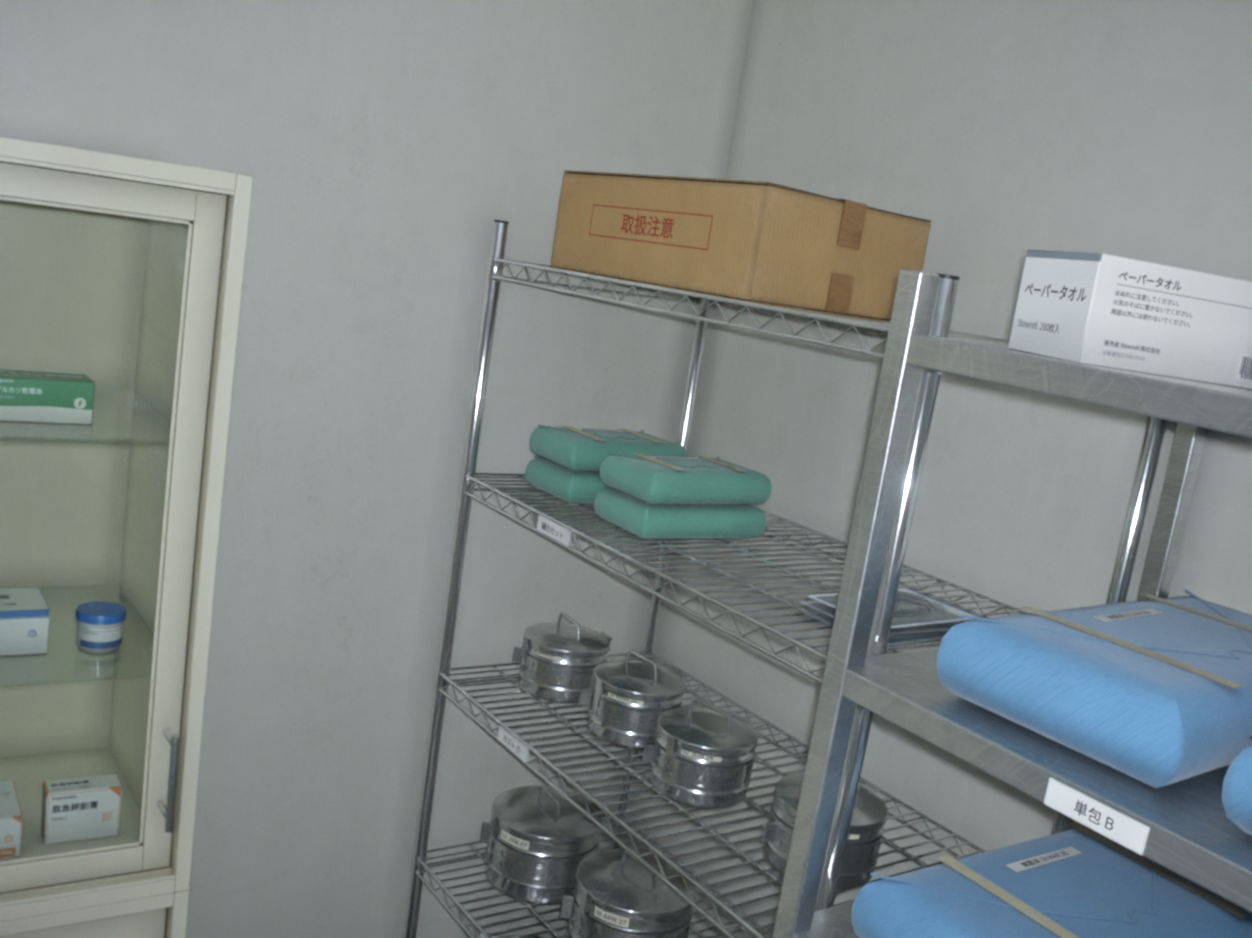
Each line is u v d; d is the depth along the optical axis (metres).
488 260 1.999
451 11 1.888
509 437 2.137
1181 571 1.512
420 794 2.203
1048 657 1.044
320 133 1.813
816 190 2.075
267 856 2.047
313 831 2.089
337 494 1.969
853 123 2.005
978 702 1.100
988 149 1.775
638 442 1.999
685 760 1.726
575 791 2.422
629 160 2.147
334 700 2.054
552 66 2.014
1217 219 1.481
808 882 1.216
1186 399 0.889
